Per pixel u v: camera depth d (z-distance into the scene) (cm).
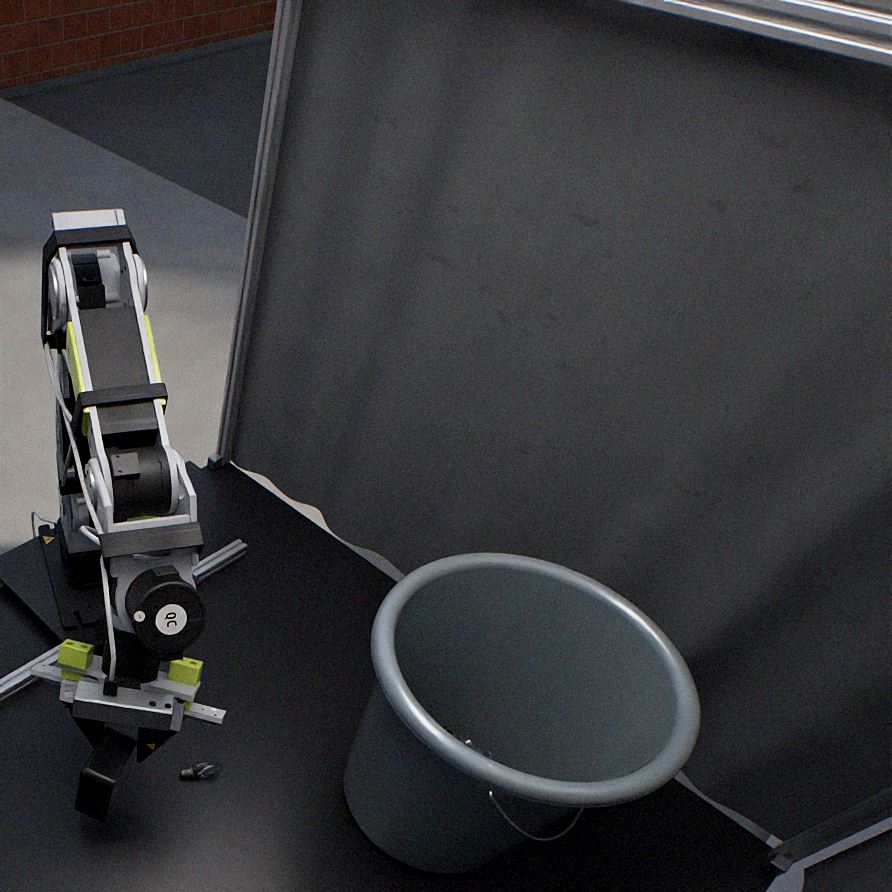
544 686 77.4
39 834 81.5
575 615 71.1
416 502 99.2
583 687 73.3
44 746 88.2
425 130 74.1
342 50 75.6
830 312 57.6
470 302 79.1
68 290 60.2
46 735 89.2
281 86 79.7
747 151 56.5
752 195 57.7
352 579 106.6
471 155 71.1
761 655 75.7
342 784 86.5
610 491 78.8
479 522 91.8
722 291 62.4
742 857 82.6
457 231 75.5
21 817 82.6
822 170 54.3
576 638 72.1
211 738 89.7
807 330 59.2
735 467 68.2
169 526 57.2
